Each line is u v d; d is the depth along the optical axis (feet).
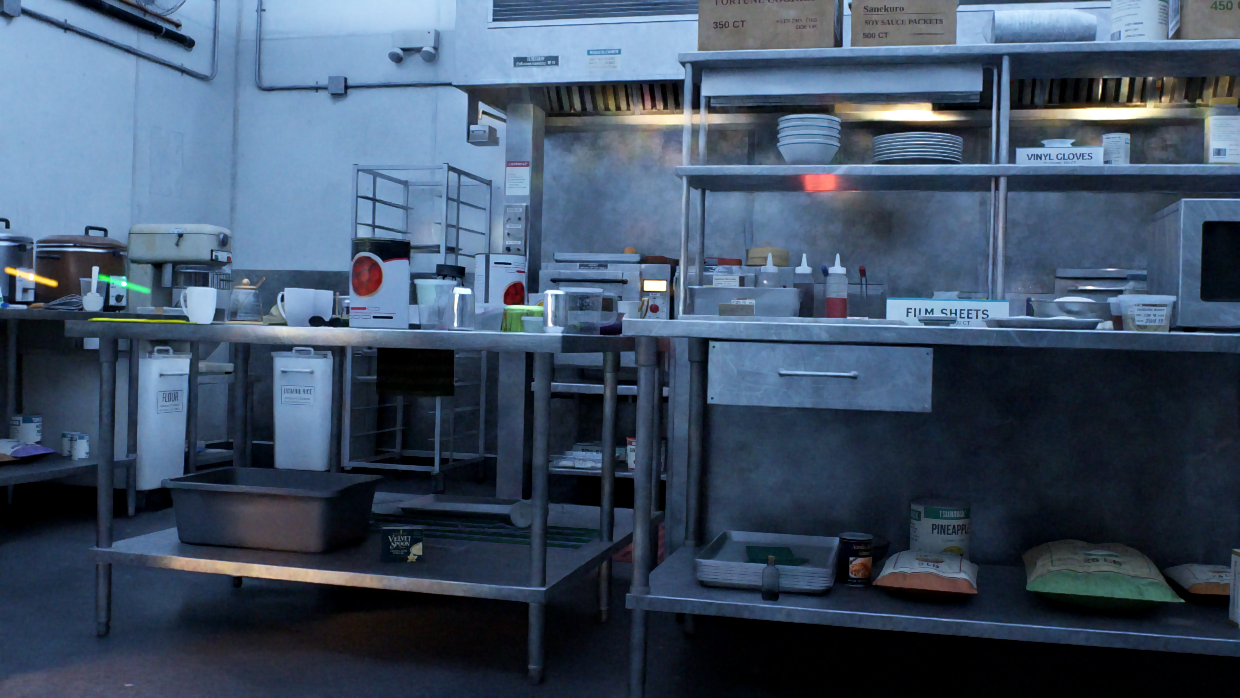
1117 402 10.342
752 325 8.545
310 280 22.728
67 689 8.735
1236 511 10.100
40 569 12.926
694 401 10.945
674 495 11.312
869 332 8.342
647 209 21.105
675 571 9.773
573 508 13.364
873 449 10.858
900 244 20.031
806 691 9.320
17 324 17.208
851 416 10.907
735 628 11.315
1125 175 10.353
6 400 17.187
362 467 21.948
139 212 20.350
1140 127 19.094
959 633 8.282
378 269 9.898
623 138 21.214
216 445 22.820
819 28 11.009
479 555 10.564
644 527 8.847
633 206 21.168
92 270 16.363
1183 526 10.205
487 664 9.834
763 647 10.637
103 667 9.337
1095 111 18.693
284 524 10.370
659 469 13.510
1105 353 10.367
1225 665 10.324
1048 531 10.481
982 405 10.623
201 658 9.707
